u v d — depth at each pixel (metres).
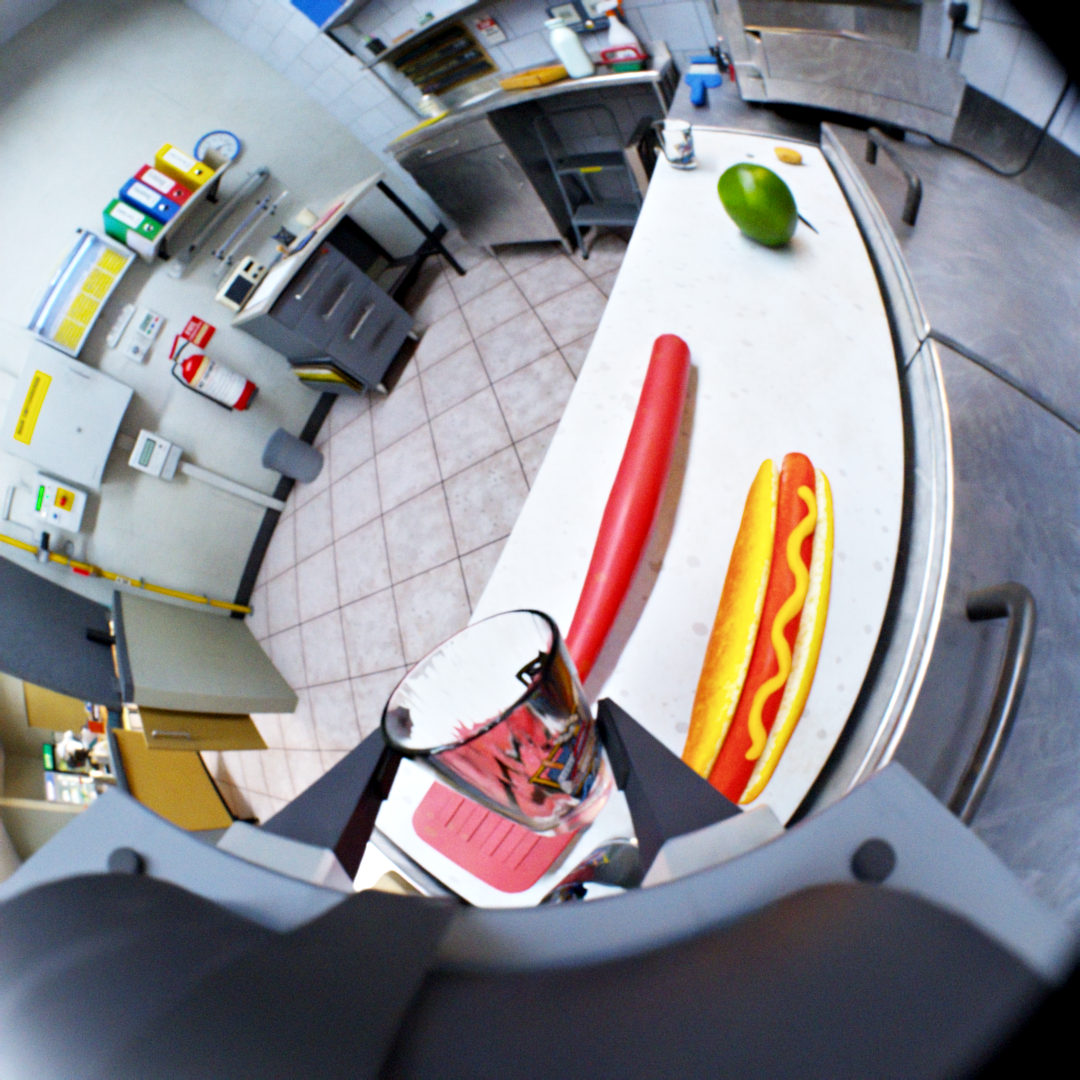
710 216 0.195
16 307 0.460
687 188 0.212
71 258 0.580
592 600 0.161
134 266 0.876
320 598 1.657
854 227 0.103
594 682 0.178
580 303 1.344
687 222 0.207
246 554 1.934
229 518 1.790
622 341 0.218
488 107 0.676
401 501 1.541
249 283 1.289
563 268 1.446
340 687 1.460
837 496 0.124
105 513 1.202
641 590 0.178
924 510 0.074
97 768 2.114
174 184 0.662
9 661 0.464
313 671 1.569
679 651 0.159
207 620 1.726
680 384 0.169
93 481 1.035
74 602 1.047
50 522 0.912
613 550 0.160
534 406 1.331
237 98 0.655
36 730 2.641
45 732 2.821
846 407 0.124
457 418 1.506
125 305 0.932
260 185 1.111
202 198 0.894
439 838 0.169
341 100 0.953
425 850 0.190
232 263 1.255
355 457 1.784
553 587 0.204
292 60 0.595
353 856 0.054
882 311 0.100
